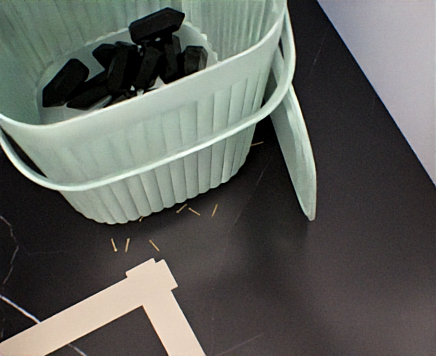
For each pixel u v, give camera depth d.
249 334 0.783
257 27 0.656
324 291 0.794
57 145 0.556
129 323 0.788
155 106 0.551
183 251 0.808
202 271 0.802
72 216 0.820
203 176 0.746
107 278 0.802
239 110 0.631
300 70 0.862
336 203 0.819
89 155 0.594
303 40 0.872
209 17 0.793
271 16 0.596
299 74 0.861
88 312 0.792
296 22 0.879
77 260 0.807
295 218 0.816
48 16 0.773
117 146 0.594
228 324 0.786
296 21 0.879
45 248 0.811
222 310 0.790
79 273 0.803
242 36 0.715
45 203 0.825
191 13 0.823
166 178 0.705
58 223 0.819
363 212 0.816
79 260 0.807
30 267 0.806
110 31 0.839
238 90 0.593
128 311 0.792
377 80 0.835
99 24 0.820
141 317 0.790
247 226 0.814
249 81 0.594
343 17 0.840
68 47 0.831
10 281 0.802
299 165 0.703
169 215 0.819
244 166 0.833
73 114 0.850
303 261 0.803
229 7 0.717
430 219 0.813
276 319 0.787
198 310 0.791
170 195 0.756
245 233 0.812
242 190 0.825
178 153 0.598
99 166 0.626
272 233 0.812
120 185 0.677
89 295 0.797
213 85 0.560
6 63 0.728
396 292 0.792
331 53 0.867
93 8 0.794
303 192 0.762
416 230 0.810
